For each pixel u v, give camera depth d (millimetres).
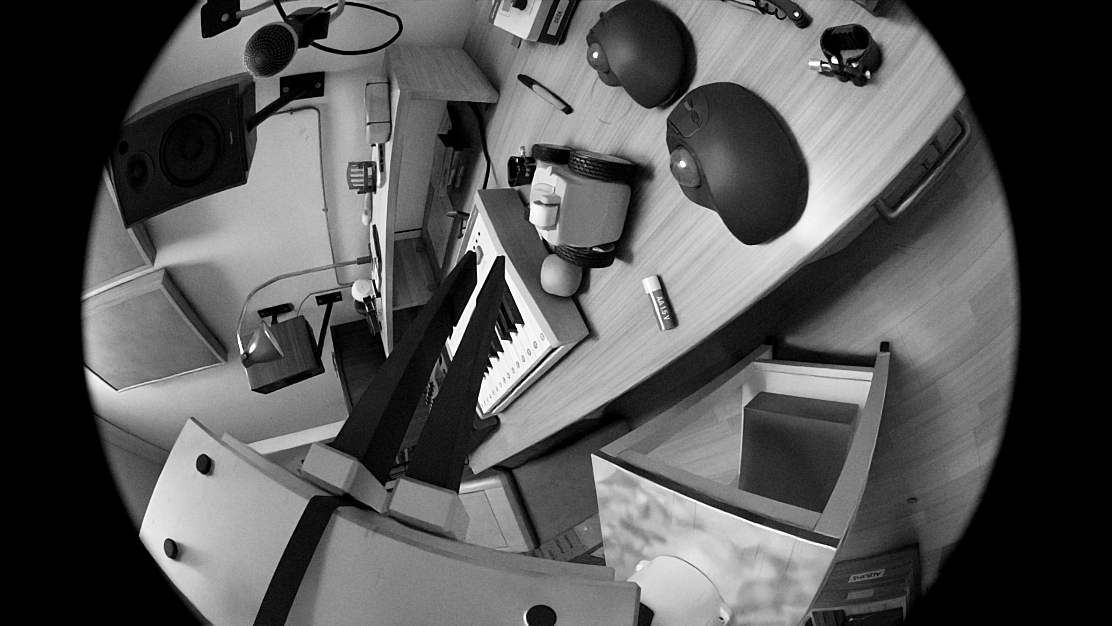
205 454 54
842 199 159
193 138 253
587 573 70
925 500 424
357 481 77
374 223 766
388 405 97
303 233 795
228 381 1110
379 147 505
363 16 413
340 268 997
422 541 71
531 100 413
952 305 398
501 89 469
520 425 652
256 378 800
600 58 247
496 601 51
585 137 348
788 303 821
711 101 188
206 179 302
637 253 327
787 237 200
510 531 1131
